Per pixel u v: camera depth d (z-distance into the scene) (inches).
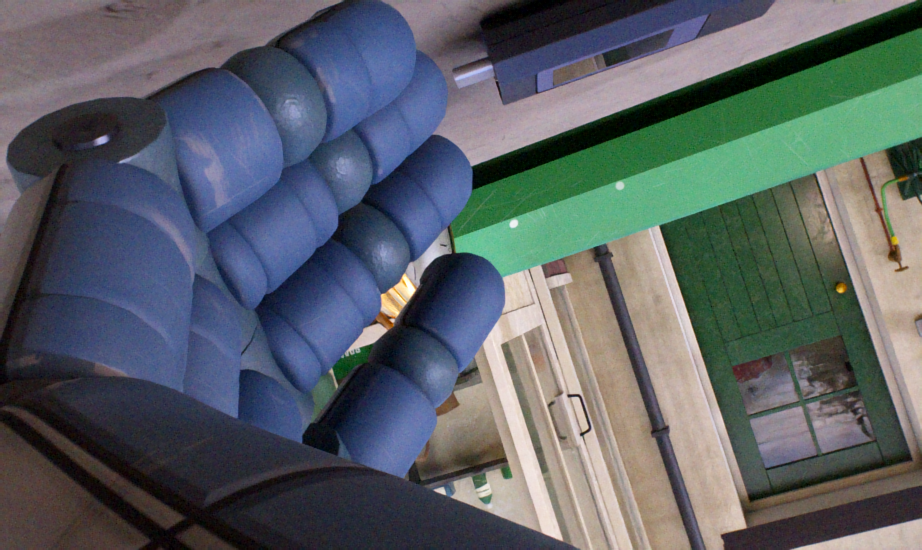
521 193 14.27
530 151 15.02
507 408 102.16
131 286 2.54
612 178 13.93
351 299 4.91
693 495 179.91
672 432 180.49
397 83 3.97
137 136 3.07
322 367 4.90
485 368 105.77
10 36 4.50
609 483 160.29
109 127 3.10
